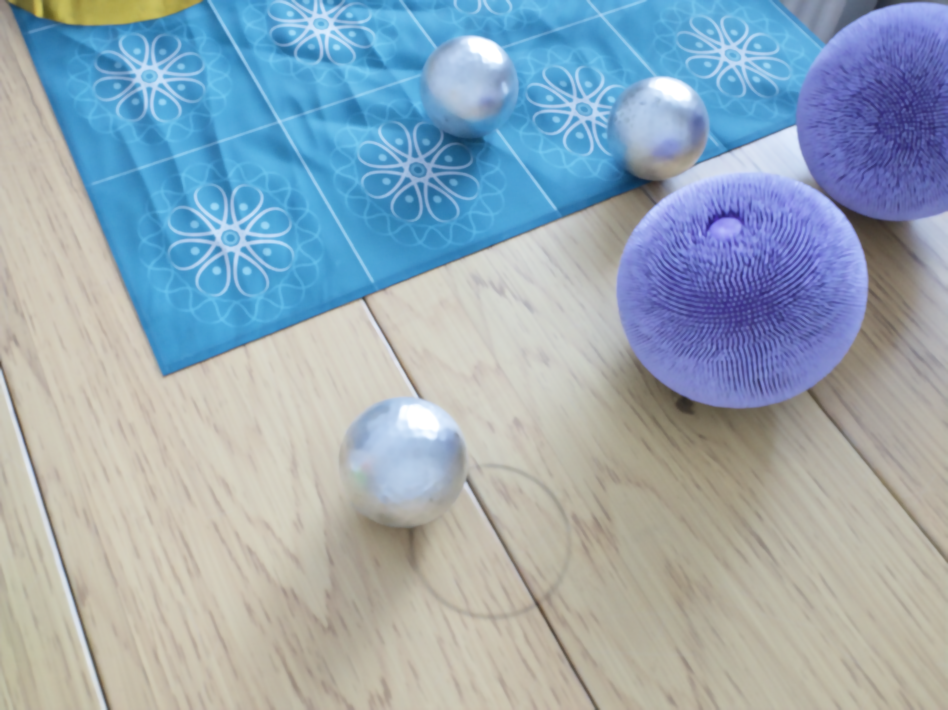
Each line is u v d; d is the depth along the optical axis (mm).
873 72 356
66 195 403
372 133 428
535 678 302
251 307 374
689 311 310
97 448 340
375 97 441
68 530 323
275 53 455
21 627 305
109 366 358
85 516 326
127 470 336
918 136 357
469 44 399
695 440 351
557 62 459
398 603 314
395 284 384
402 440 297
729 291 306
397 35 465
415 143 426
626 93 397
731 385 314
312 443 344
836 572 326
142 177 409
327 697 297
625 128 392
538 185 415
